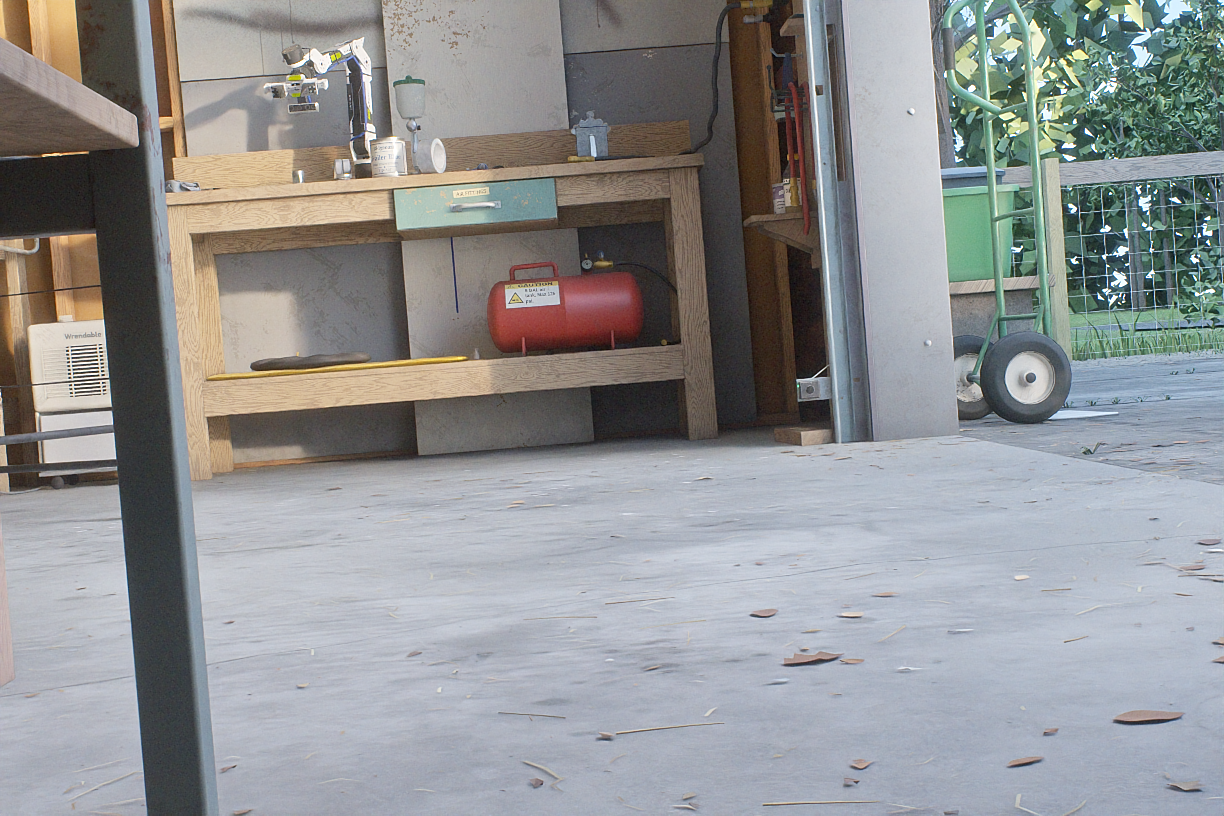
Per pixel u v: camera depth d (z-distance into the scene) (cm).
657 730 129.8
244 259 579.9
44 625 218.5
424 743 131.8
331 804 115.3
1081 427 448.7
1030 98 486.4
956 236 553.7
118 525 374.4
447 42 575.6
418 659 170.2
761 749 121.2
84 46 77.9
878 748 118.8
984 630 161.5
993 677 139.7
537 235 575.9
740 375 587.0
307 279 580.8
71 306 584.8
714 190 584.8
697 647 164.4
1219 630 152.5
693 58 583.2
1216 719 119.7
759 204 595.6
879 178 453.5
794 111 484.8
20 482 580.6
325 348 581.7
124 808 118.9
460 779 119.4
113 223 78.2
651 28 582.3
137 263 78.2
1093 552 209.1
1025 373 478.9
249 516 370.3
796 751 119.8
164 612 78.8
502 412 575.0
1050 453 372.2
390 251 581.5
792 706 134.6
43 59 576.9
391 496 396.2
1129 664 140.7
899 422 455.6
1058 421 483.1
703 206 584.8
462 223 527.5
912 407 455.6
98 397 538.6
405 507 361.0
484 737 132.2
